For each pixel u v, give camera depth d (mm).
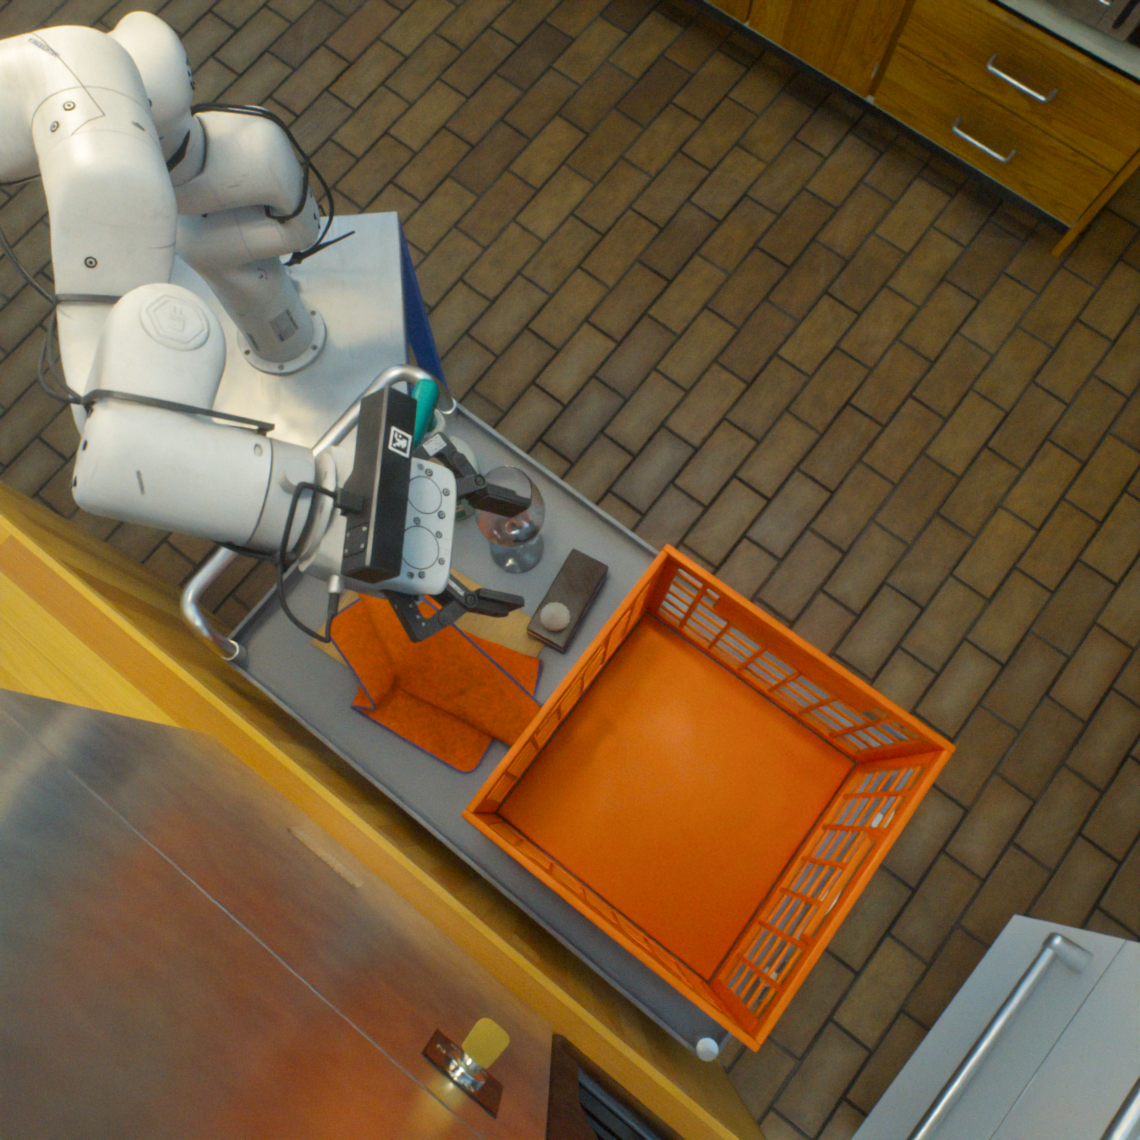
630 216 2309
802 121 2369
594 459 2156
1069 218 2131
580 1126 695
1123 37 1791
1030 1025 1506
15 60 670
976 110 2064
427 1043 610
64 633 1059
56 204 645
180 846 610
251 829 776
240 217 1068
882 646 2042
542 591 1208
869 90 2213
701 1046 1048
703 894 1106
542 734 1059
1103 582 2071
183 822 660
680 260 2278
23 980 347
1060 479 2131
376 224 1413
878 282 2257
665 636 1182
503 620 1196
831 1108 1822
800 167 2337
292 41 2446
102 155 641
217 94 2408
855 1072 1838
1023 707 2007
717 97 2389
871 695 892
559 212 2314
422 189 2334
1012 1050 1499
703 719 1156
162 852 577
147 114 695
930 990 1872
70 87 659
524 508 730
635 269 2274
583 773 1141
